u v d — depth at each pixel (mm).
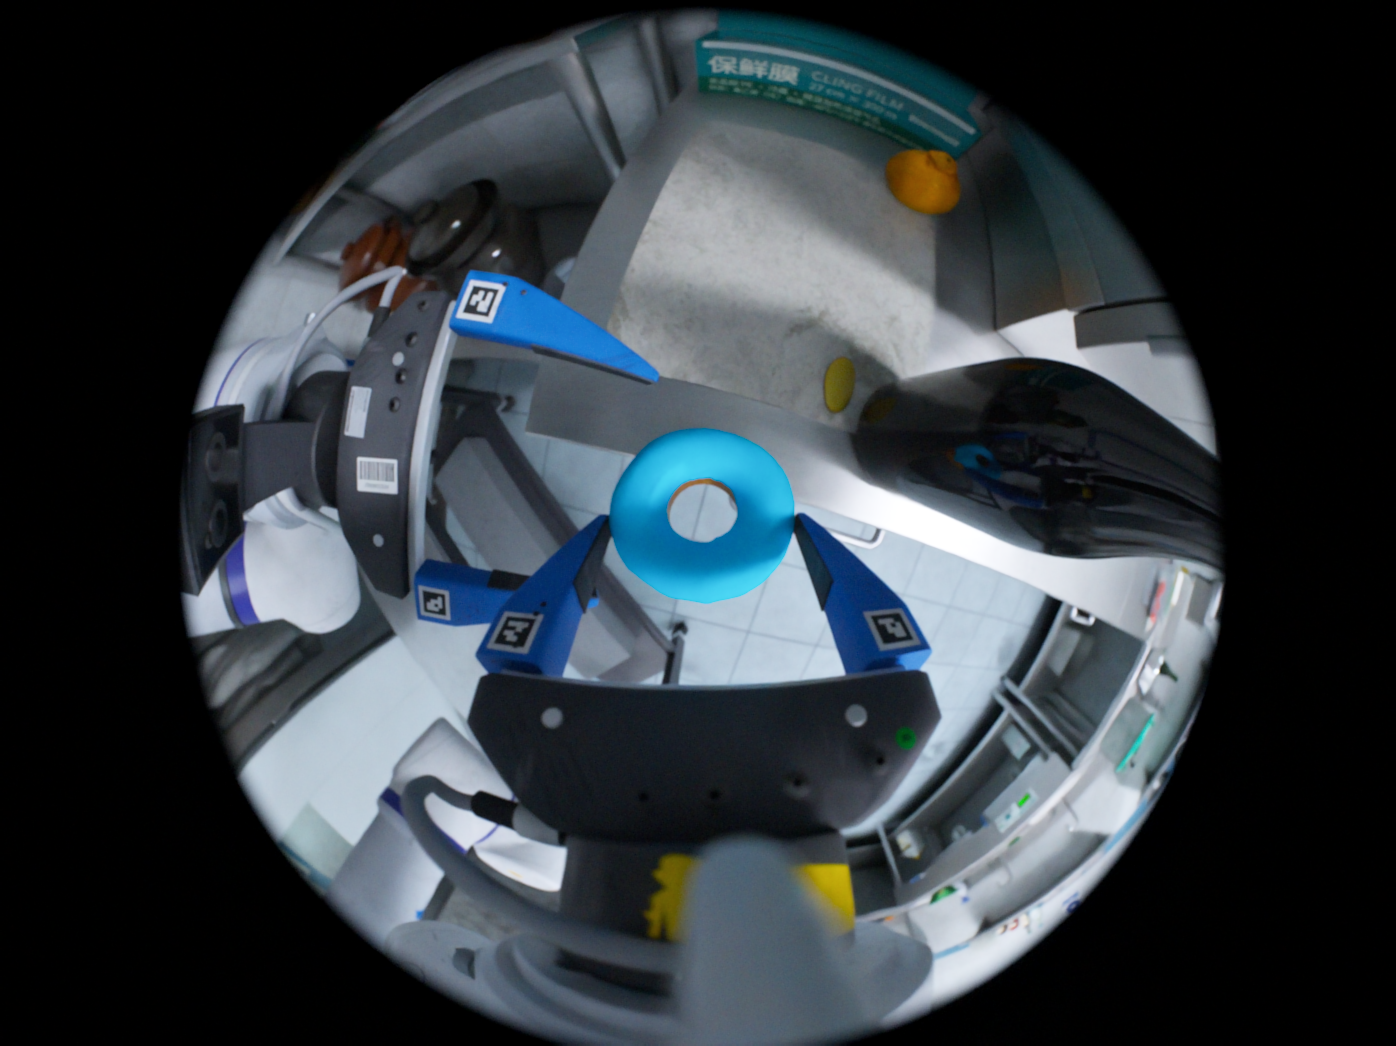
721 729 67
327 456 64
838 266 171
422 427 94
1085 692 812
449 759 295
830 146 129
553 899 806
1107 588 226
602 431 212
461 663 481
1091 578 223
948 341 180
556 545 881
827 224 160
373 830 123
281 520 52
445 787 51
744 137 132
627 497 156
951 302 170
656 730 66
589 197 447
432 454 823
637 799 51
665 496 162
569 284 183
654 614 1186
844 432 206
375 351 66
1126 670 517
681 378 199
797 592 1145
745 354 193
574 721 67
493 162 242
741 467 158
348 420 69
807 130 122
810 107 102
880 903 1211
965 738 1387
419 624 467
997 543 220
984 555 223
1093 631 908
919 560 1098
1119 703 355
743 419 207
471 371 958
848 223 157
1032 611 1147
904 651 84
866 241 161
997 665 1234
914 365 187
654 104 168
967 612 1151
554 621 99
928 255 157
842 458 210
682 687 85
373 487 85
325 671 473
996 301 158
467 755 329
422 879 119
